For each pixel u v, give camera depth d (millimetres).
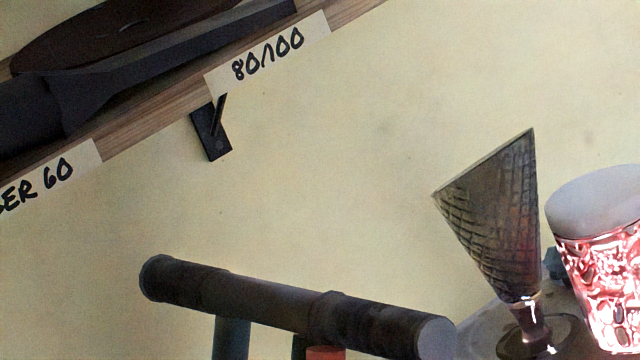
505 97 1698
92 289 1451
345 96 1588
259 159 1538
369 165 1608
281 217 1555
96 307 1454
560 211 1457
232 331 1290
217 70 1167
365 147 1604
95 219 1448
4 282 1404
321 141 1576
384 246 1624
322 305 1187
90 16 1354
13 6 1394
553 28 1729
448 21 1652
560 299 1611
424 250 1652
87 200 1443
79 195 1438
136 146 1466
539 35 1719
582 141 1761
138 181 1470
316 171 1574
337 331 1169
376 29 1604
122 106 1149
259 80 1533
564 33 1738
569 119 1749
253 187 1536
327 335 1181
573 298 1604
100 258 1453
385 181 1620
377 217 1617
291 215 1562
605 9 1768
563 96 1742
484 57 1680
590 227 1433
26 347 1419
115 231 1460
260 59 1186
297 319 1207
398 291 1637
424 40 1637
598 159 1775
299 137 1561
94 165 1118
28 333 1419
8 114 1094
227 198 1521
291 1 1214
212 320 1520
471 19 1668
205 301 1299
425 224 1651
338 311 1174
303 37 1205
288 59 1550
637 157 1807
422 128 1642
